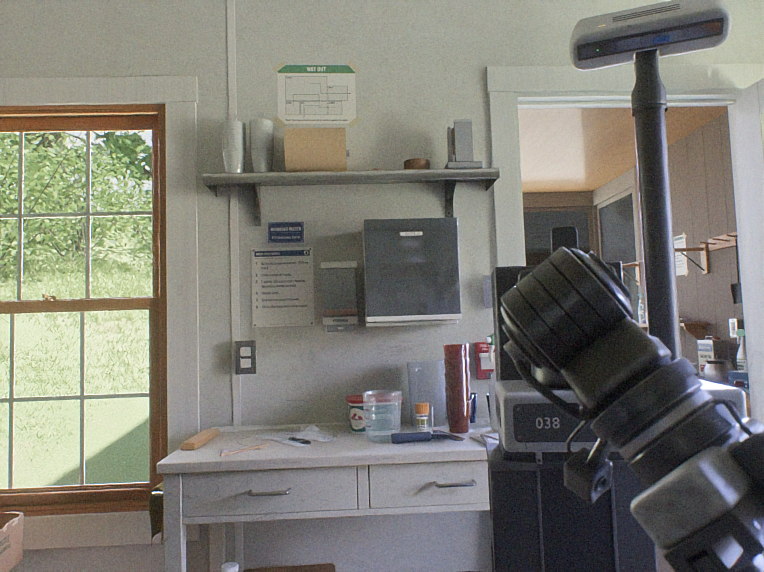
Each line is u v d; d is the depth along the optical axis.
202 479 1.552
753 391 2.277
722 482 0.297
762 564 0.283
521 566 1.126
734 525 0.285
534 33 2.239
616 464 1.114
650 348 0.345
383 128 2.184
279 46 2.188
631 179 5.044
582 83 2.215
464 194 2.181
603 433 0.356
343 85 2.188
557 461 1.140
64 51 2.148
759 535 0.282
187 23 2.178
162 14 2.176
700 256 4.055
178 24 2.176
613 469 1.114
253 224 2.135
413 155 2.182
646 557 1.098
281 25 2.194
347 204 2.157
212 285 2.112
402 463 1.581
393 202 2.166
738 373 2.908
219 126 2.155
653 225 1.076
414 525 2.084
